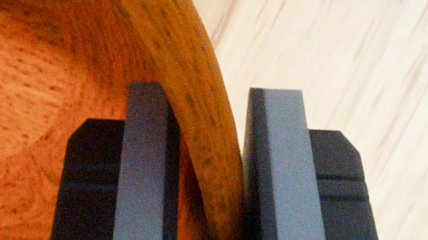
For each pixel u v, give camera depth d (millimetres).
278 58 244
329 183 133
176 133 133
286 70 245
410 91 242
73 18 166
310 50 242
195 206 151
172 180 124
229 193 122
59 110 177
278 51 243
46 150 181
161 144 130
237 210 125
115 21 158
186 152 153
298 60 243
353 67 242
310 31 240
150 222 118
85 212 125
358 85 244
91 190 129
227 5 240
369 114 246
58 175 180
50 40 171
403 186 252
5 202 185
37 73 175
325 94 246
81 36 167
